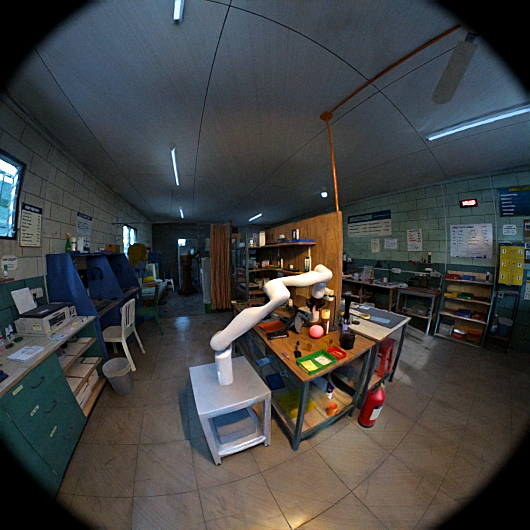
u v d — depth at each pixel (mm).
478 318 1278
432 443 505
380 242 3215
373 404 843
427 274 2299
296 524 286
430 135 1041
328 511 331
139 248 3430
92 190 1777
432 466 357
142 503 287
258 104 1130
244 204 4459
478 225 1414
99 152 1326
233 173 2562
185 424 955
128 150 1486
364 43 445
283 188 3288
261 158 2114
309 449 773
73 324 926
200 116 1220
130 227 3689
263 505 405
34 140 543
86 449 446
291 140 1682
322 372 744
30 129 455
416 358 1524
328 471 582
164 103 964
